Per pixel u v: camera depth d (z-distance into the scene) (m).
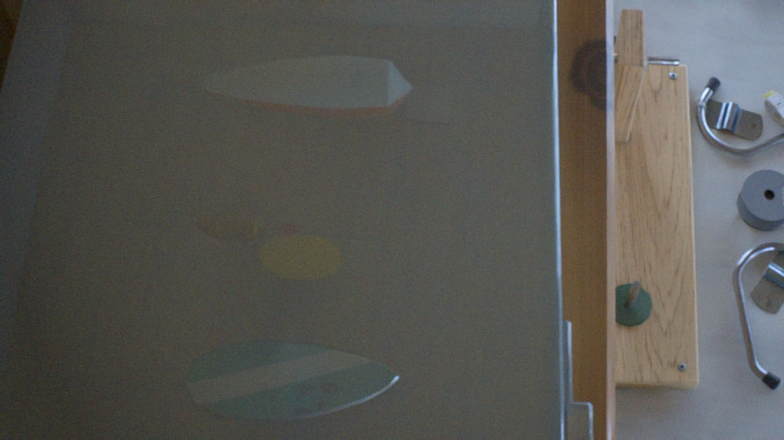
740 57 1.169
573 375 0.368
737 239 1.075
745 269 1.061
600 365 0.370
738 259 1.065
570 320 0.377
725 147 1.108
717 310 1.041
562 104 0.414
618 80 1.009
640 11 1.007
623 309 1.015
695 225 1.079
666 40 1.174
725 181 1.102
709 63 1.164
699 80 1.154
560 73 0.420
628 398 0.998
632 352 0.999
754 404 1.000
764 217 1.060
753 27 1.188
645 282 1.031
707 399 1.001
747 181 1.077
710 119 1.131
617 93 1.020
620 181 1.077
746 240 1.075
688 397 1.001
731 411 0.997
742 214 1.085
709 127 1.129
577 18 0.432
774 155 1.118
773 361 1.020
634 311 1.014
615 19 1.183
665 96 1.122
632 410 0.993
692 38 1.177
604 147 0.407
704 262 1.062
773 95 1.128
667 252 1.045
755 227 1.079
